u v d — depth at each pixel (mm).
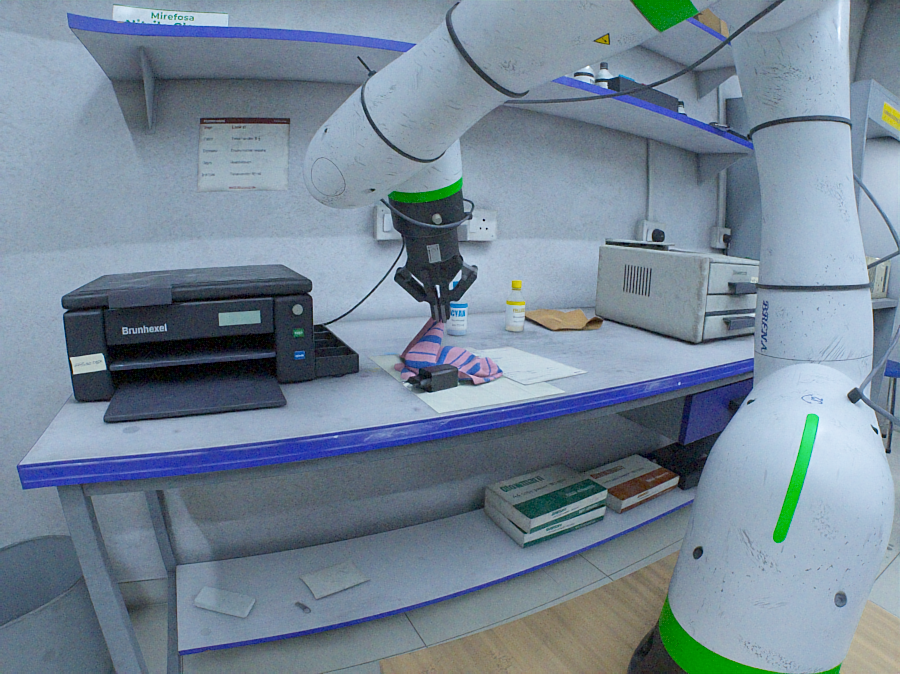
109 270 935
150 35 652
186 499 1116
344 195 491
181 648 823
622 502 1445
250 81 989
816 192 337
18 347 860
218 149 995
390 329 1145
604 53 319
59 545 894
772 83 340
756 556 229
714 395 1005
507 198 1361
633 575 469
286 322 708
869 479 202
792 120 335
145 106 892
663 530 1611
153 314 615
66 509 470
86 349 575
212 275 746
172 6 859
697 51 1417
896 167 1689
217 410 600
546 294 1491
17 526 916
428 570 1194
